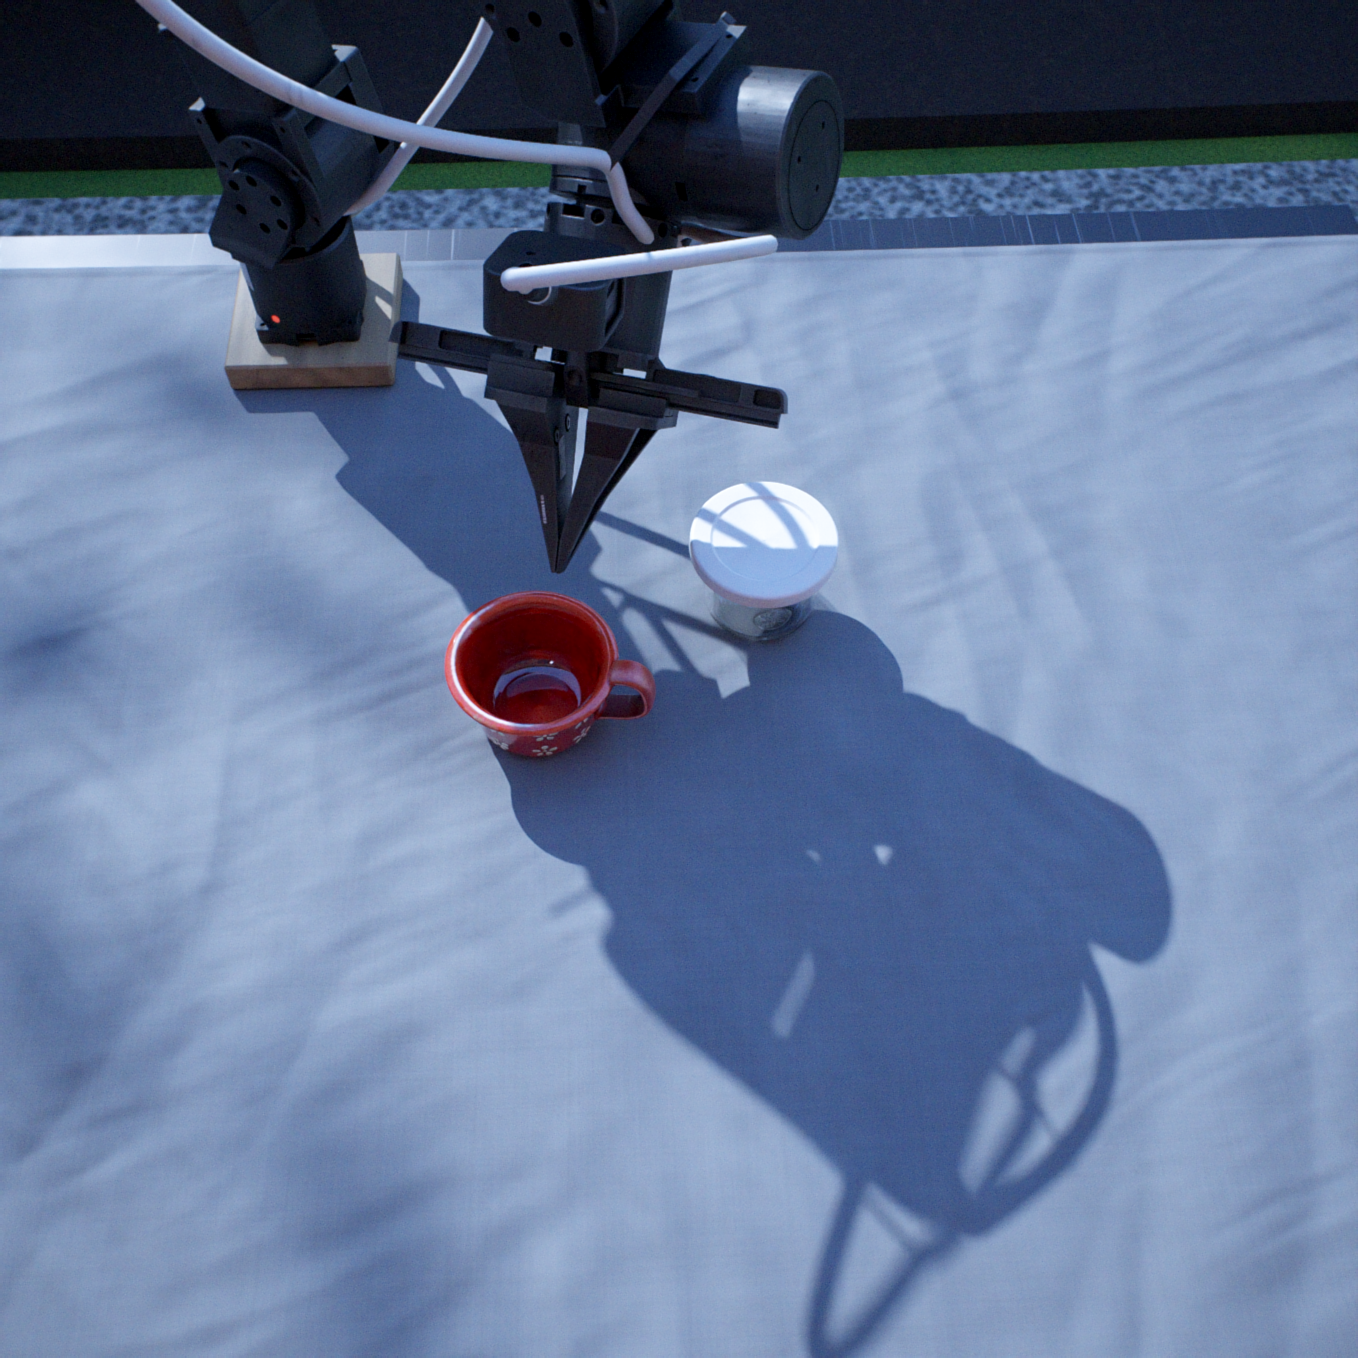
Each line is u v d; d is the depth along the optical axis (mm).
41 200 2019
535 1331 538
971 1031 601
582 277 488
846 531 743
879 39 2149
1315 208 883
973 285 842
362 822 651
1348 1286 549
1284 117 2091
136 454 768
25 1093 585
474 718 631
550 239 556
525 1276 548
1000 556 735
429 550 735
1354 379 802
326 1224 558
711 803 657
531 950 619
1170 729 680
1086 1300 545
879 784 663
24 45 2123
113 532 739
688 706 685
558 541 642
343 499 752
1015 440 777
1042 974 614
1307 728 681
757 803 657
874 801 658
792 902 631
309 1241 555
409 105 2059
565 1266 550
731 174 559
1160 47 2140
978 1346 537
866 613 715
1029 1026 602
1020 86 2090
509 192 2038
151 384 795
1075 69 2112
